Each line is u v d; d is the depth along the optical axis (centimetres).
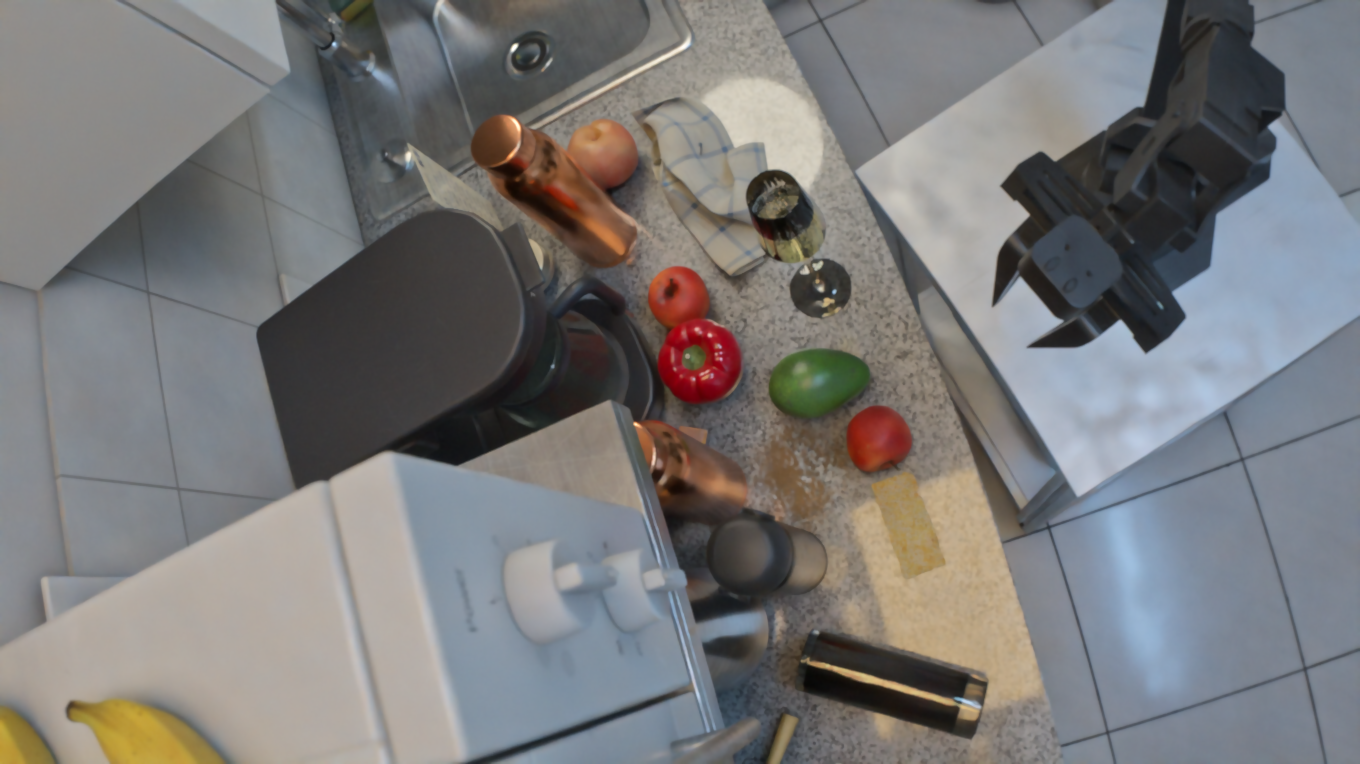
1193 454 130.2
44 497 60.9
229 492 77.5
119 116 49.4
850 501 81.7
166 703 35.4
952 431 76.6
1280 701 120.5
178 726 32.9
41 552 59.3
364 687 30.0
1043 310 85.0
